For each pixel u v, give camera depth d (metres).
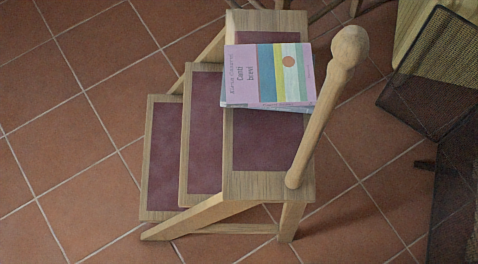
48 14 1.861
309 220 1.628
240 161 1.059
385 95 1.783
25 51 1.807
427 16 1.329
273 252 1.591
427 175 1.688
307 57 1.093
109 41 1.828
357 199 1.655
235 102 1.053
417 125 1.705
